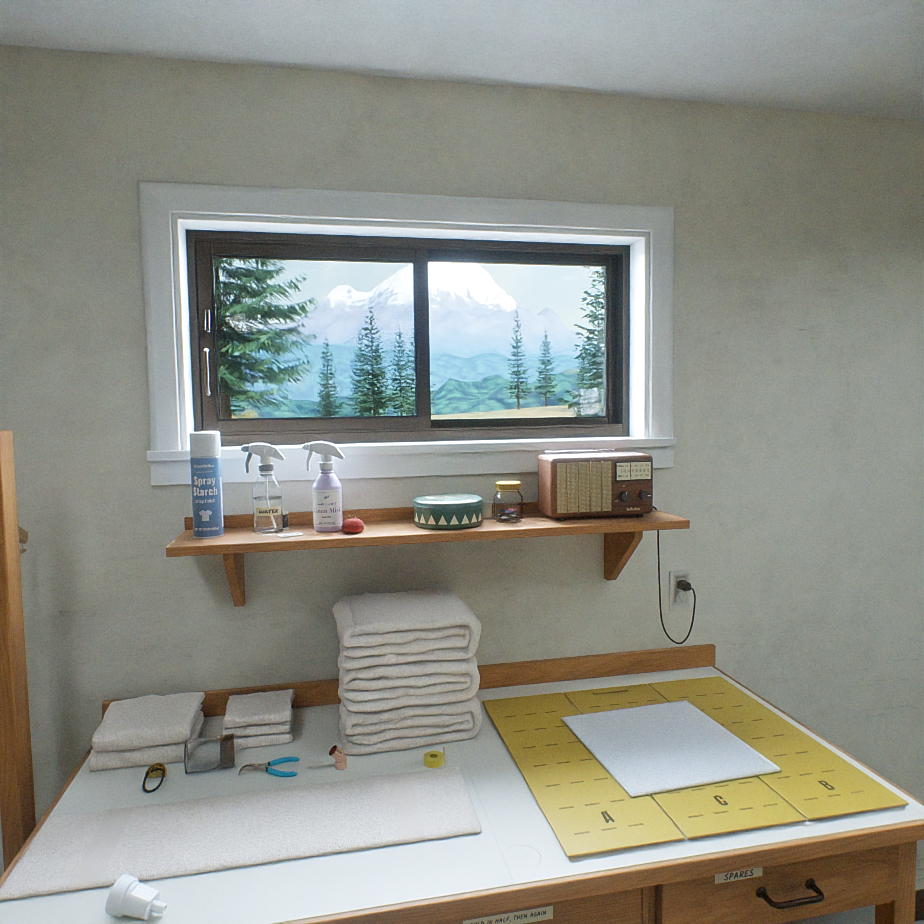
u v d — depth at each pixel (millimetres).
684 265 1837
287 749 1479
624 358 1920
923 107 1868
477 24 1430
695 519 1893
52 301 1533
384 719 1454
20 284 1518
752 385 1902
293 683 1686
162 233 1558
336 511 1550
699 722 1546
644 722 1550
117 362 1568
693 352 1859
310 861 1112
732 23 1440
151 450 1583
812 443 1953
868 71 1659
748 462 1915
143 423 1588
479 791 1307
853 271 1943
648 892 1138
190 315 1681
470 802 1252
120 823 1204
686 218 1829
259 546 1445
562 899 1057
